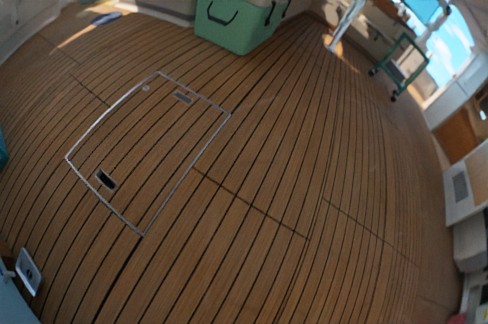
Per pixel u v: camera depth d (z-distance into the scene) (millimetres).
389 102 1489
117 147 515
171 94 670
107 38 724
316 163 731
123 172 490
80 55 620
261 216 563
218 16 757
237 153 637
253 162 641
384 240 673
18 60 441
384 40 1675
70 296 269
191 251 458
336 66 1316
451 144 1860
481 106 1111
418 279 637
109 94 583
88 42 674
